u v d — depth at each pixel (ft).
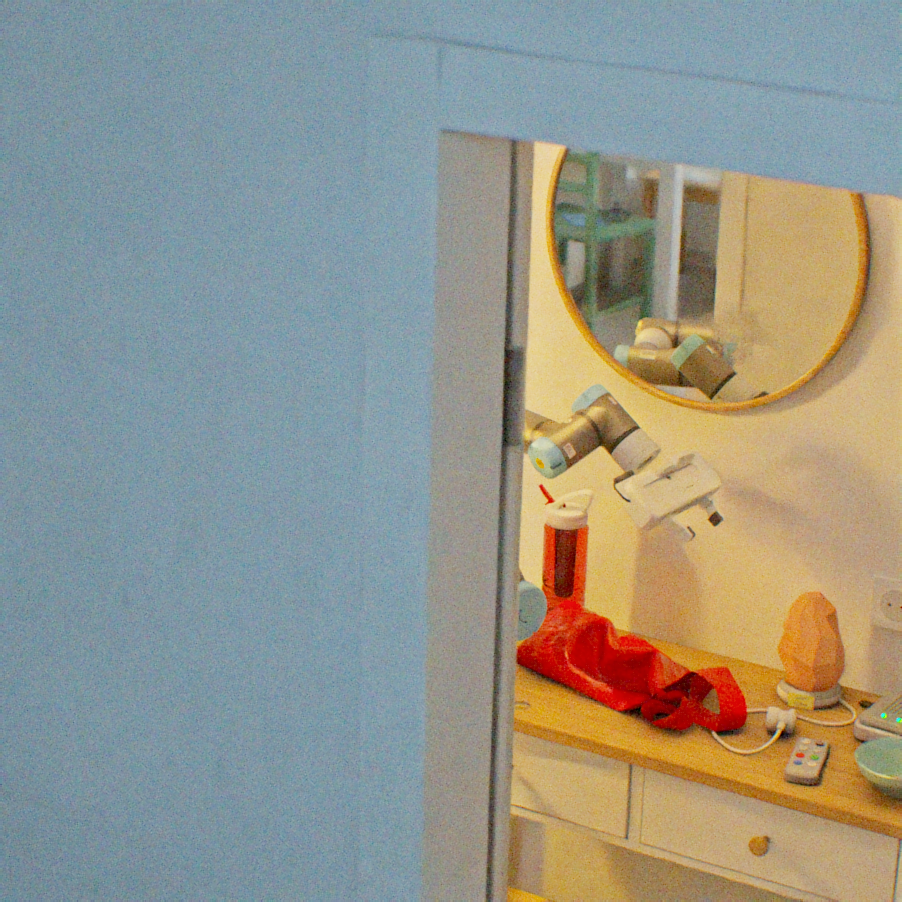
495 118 5.492
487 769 6.462
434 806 6.242
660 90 5.248
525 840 13.509
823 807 10.855
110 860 6.944
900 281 11.355
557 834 13.376
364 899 6.382
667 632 12.615
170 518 6.439
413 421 5.855
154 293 6.249
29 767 7.017
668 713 11.622
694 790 11.278
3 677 6.967
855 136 5.033
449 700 6.196
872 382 11.582
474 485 6.082
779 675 12.190
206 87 5.973
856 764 11.235
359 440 6.026
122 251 6.268
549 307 12.443
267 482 6.223
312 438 6.104
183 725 6.629
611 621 12.082
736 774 11.113
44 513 6.688
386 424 5.901
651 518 11.332
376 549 6.026
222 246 6.086
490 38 5.500
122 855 6.910
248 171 5.976
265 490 6.234
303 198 5.909
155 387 6.338
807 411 11.815
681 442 12.249
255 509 6.270
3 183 6.428
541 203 12.293
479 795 6.452
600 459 12.537
